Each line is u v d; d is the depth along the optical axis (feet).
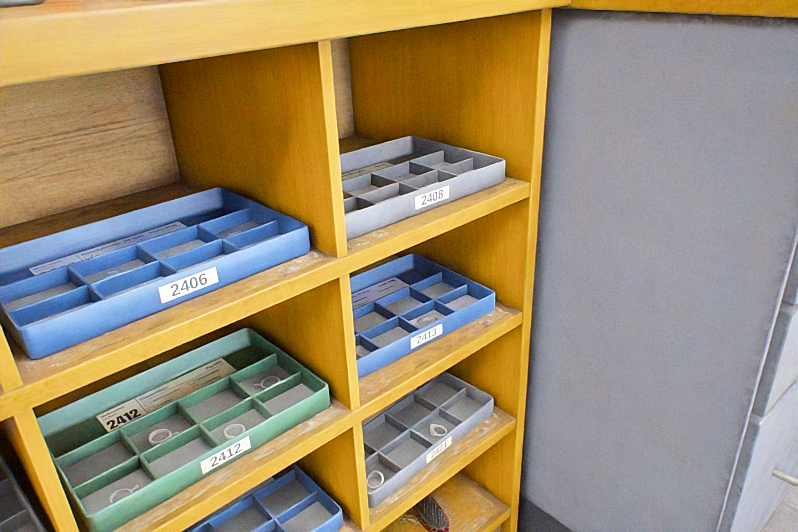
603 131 2.351
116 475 1.904
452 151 2.637
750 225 2.066
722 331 2.262
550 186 2.616
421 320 2.660
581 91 2.364
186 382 2.343
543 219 2.701
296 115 1.824
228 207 2.276
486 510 3.250
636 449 2.738
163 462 1.972
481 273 2.842
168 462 1.972
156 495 1.816
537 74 2.276
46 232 2.193
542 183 2.641
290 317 2.297
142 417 2.096
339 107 3.086
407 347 2.448
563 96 2.429
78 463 1.983
